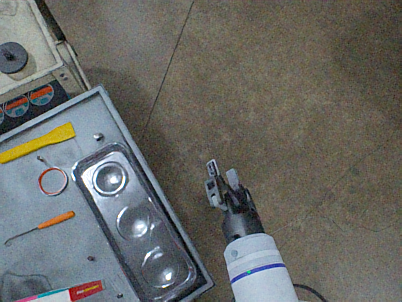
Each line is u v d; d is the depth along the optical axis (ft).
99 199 2.606
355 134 5.757
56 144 2.737
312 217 5.467
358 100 5.900
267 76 5.977
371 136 5.754
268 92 5.908
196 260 2.513
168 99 5.849
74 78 3.059
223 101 5.857
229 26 6.192
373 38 6.181
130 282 2.368
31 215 2.608
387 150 5.702
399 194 5.535
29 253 2.544
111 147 2.635
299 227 5.389
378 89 5.953
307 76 5.989
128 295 2.488
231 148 5.667
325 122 5.798
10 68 2.765
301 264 5.261
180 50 6.066
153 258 2.512
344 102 5.887
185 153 5.635
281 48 6.107
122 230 2.552
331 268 5.255
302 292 5.168
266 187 5.527
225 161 5.615
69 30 6.122
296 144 5.701
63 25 6.143
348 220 5.426
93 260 2.539
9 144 2.732
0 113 4.865
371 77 6.003
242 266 1.905
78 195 2.648
